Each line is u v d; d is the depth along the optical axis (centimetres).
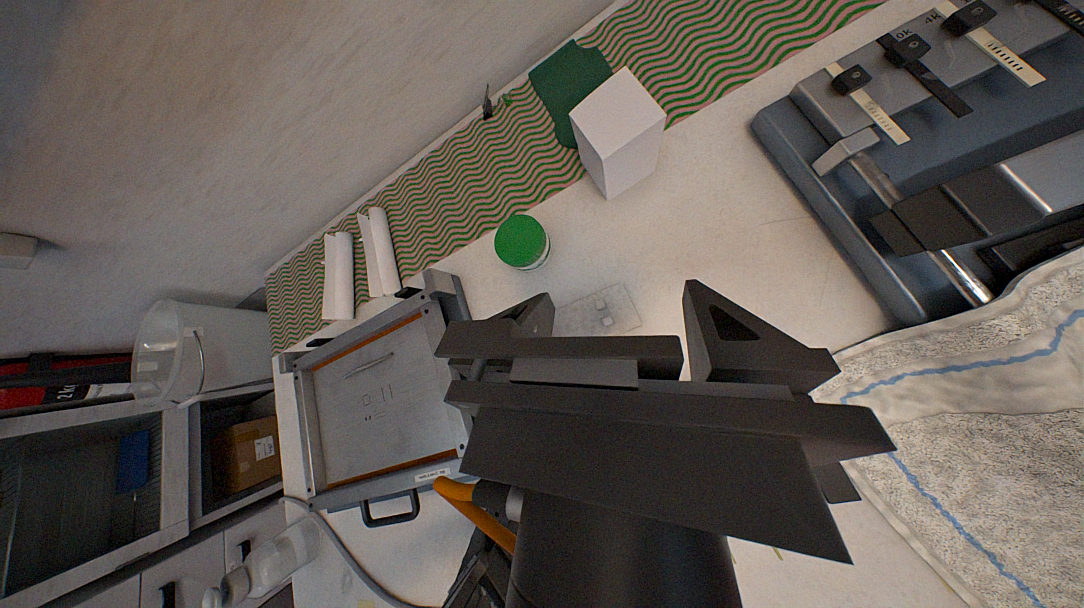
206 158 35.6
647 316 28.5
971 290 16.7
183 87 28.6
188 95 29.3
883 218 18.8
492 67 37.2
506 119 38.9
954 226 15.4
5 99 25.2
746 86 27.5
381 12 28.4
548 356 7.6
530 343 8.1
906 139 19.3
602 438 6.0
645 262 29.2
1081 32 16.9
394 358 36.9
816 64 25.5
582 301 30.9
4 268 40.0
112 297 52.4
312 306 51.5
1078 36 17.8
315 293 51.6
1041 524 17.1
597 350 7.1
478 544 25.8
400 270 43.4
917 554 19.6
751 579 22.8
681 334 27.1
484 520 9.8
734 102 27.8
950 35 19.2
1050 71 18.1
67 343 60.5
